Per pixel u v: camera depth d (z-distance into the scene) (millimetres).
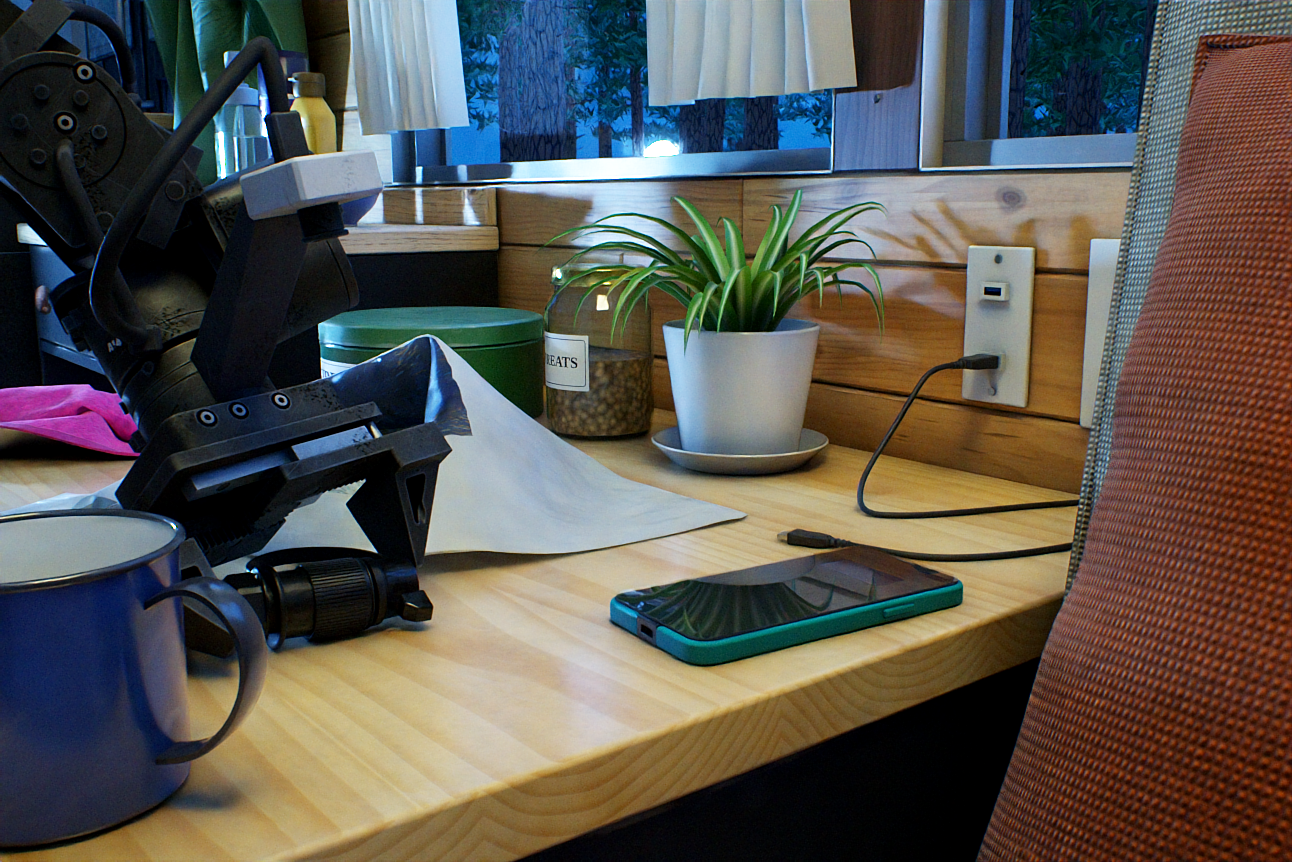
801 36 873
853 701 490
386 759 404
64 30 2475
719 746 446
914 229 847
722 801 457
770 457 805
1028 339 781
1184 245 388
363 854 360
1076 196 747
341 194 429
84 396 901
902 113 841
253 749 411
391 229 1187
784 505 740
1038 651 569
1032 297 777
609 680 470
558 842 406
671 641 493
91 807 350
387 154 1441
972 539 665
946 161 844
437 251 1221
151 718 363
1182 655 328
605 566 617
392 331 958
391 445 533
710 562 624
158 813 368
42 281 1555
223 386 498
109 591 346
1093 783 342
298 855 347
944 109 840
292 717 437
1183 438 355
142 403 505
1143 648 341
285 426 502
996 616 545
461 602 562
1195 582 332
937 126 838
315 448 509
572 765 405
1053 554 636
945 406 845
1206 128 407
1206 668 321
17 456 887
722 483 798
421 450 543
